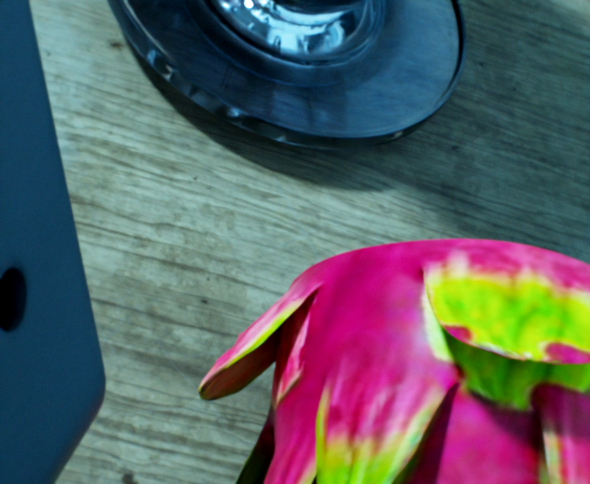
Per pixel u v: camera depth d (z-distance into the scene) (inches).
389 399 9.93
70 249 2.31
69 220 2.30
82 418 2.40
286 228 14.22
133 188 13.76
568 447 9.66
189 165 14.19
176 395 12.66
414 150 15.54
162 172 14.01
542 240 15.53
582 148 16.63
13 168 2.10
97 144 13.89
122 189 13.70
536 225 15.62
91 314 2.40
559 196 16.02
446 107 16.12
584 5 18.19
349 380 10.21
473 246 10.26
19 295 2.17
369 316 10.46
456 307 9.68
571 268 10.14
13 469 2.16
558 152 16.43
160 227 13.62
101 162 13.78
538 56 17.26
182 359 12.89
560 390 9.92
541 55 17.29
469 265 10.02
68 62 14.33
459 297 9.74
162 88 14.62
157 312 13.07
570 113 16.90
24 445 2.19
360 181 14.97
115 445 12.15
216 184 14.19
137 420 12.36
